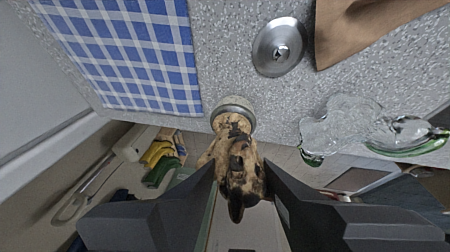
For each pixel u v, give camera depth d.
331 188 2.169
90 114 0.310
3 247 0.566
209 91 0.215
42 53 0.220
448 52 0.143
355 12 0.124
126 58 0.190
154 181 1.443
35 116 0.222
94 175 0.851
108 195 1.042
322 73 0.174
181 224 0.063
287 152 1.697
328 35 0.125
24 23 0.181
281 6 0.136
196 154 2.026
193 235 0.076
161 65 0.190
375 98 0.187
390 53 0.150
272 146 1.656
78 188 0.782
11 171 0.206
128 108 0.257
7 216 0.564
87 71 0.212
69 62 0.214
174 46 0.171
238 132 0.134
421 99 0.180
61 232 0.766
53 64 0.235
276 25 0.141
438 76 0.159
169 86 0.212
